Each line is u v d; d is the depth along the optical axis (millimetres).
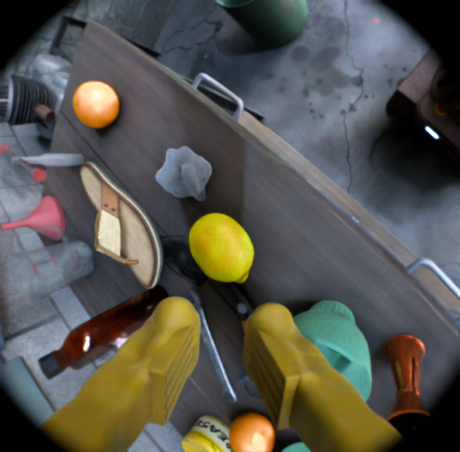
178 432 550
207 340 395
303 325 213
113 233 388
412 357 218
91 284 574
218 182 329
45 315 577
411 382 193
